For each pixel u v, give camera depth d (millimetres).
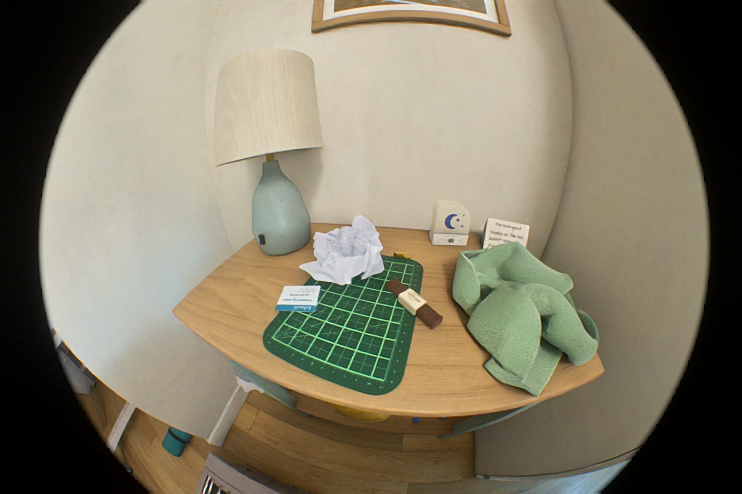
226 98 167
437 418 459
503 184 365
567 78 169
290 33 245
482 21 162
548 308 142
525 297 150
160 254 317
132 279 210
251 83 165
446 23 199
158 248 310
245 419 483
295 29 239
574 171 265
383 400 134
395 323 215
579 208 263
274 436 452
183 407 252
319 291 265
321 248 331
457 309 231
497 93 266
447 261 333
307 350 178
